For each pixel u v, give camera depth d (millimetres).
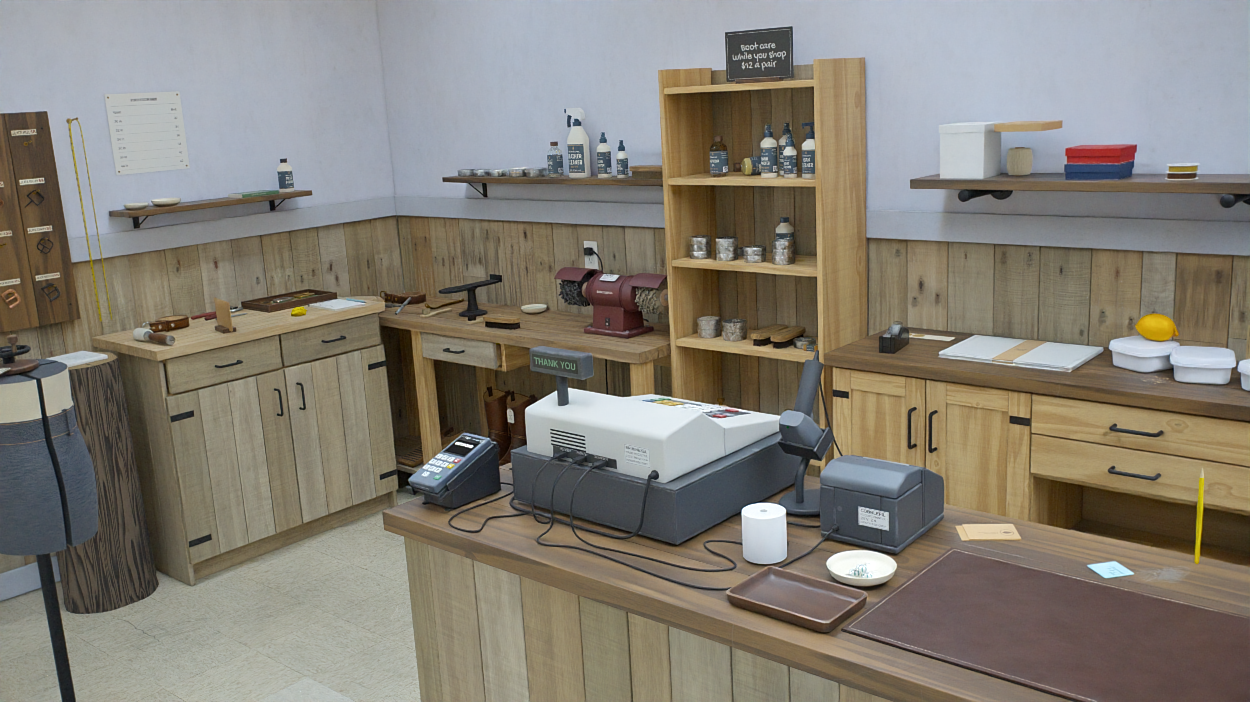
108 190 4338
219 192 4680
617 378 4636
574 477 2130
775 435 2237
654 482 2010
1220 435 2747
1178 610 1661
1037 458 3063
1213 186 2834
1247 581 1751
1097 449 2951
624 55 4276
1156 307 3206
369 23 5141
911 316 3713
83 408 3919
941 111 3505
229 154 4696
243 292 4811
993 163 3309
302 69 4910
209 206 4481
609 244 4517
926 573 1830
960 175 3302
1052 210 3343
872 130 3670
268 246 4875
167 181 4509
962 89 3448
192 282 4634
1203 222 3065
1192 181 2881
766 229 3974
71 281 4232
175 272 4575
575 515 2149
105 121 4302
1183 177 2934
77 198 4254
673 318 3983
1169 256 3157
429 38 4968
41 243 4138
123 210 4324
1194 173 2935
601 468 2099
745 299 4093
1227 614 1641
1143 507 3315
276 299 4841
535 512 2177
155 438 4178
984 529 1996
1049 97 3283
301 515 4546
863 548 1953
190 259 4617
